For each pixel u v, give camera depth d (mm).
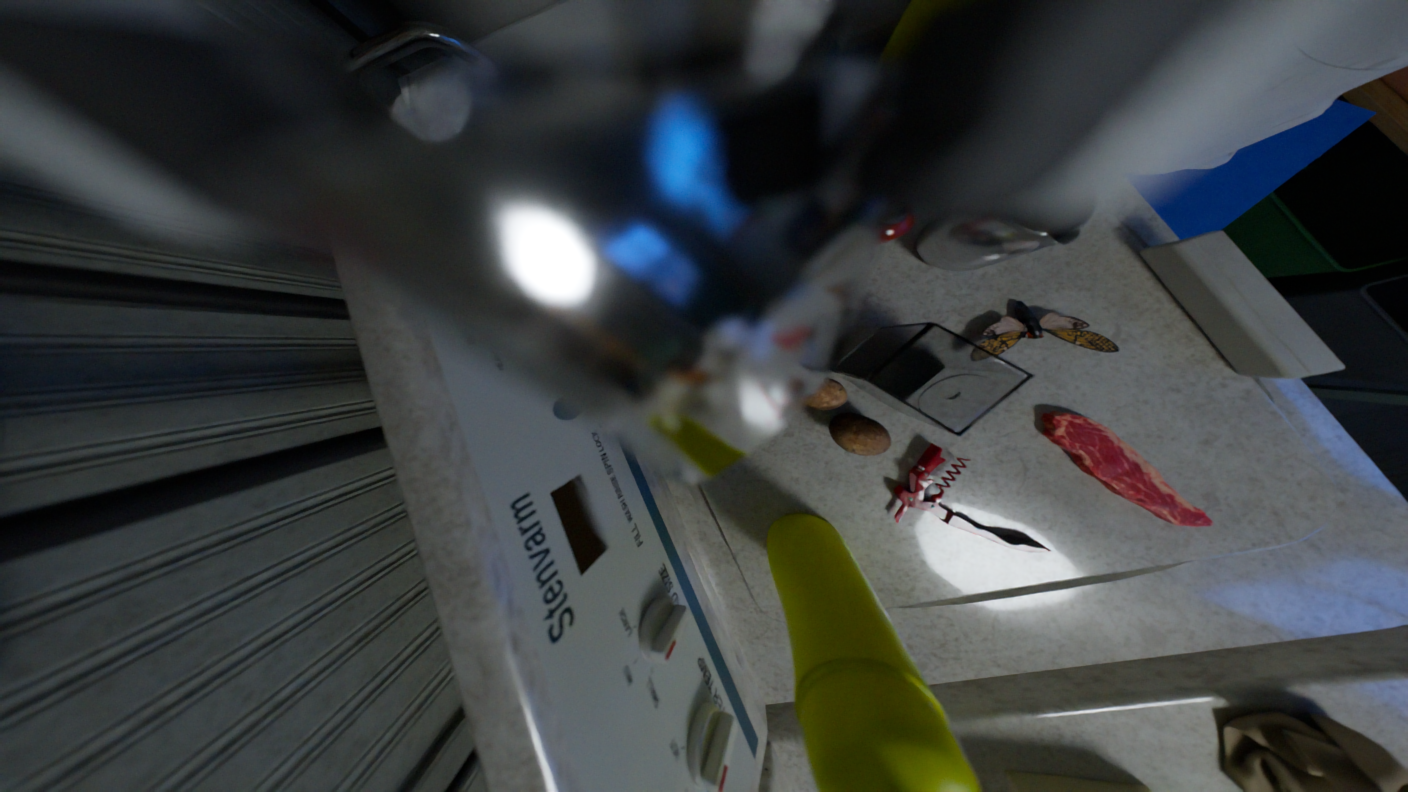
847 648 153
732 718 208
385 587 213
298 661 169
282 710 158
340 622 188
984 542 251
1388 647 221
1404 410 880
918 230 285
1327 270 720
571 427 239
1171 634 230
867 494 269
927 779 114
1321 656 225
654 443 51
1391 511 218
